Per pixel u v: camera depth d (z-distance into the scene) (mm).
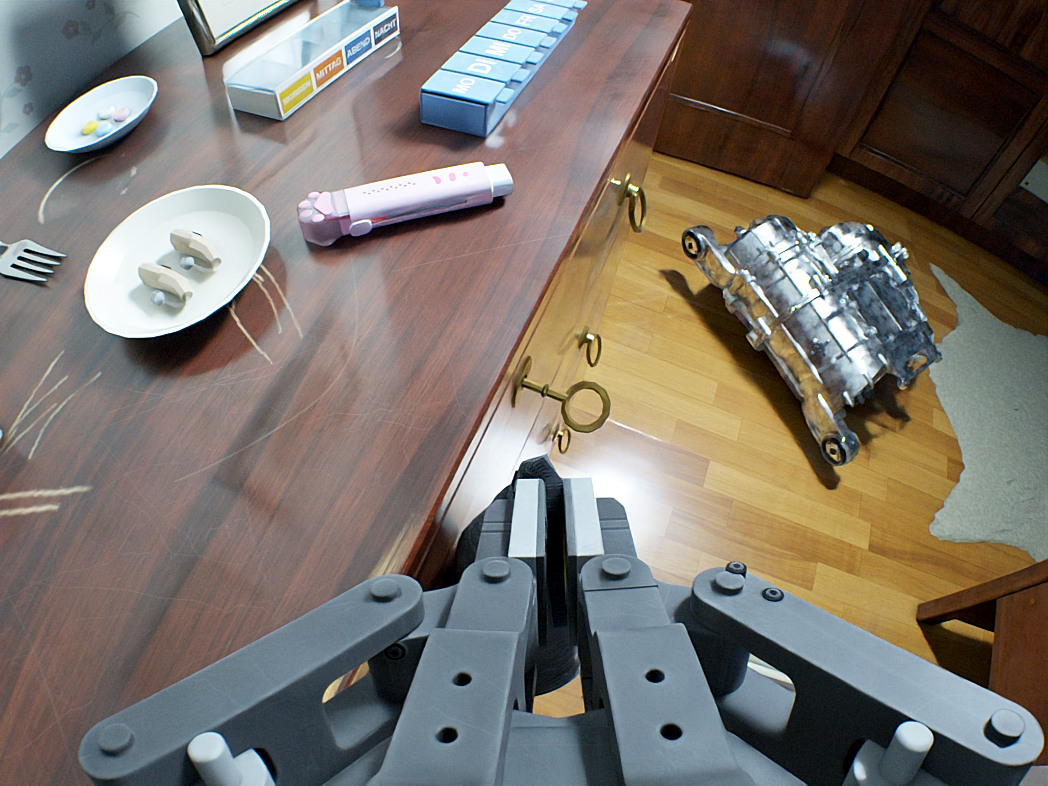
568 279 326
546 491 130
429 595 97
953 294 1469
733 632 79
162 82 348
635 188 441
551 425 684
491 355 244
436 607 94
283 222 277
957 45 1120
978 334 1402
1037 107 1113
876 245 1173
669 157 1642
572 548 103
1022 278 1579
